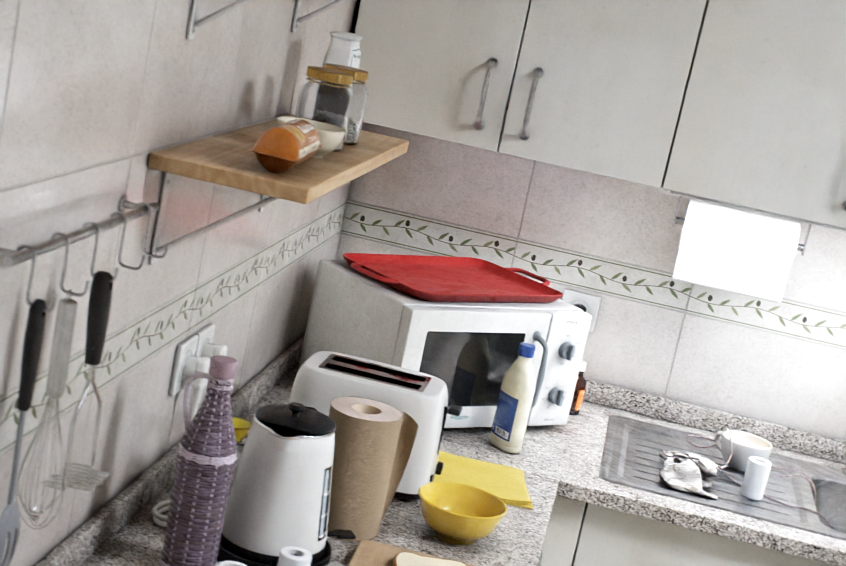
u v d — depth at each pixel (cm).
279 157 201.5
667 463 304.5
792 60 293.7
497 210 341.4
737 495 301.1
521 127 304.1
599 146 302.4
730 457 313.3
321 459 218.4
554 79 301.4
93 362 179.1
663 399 341.6
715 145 298.8
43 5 158.5
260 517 217.0
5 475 179.2
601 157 302.7
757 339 337.6
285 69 263.0
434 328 289.4
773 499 302.7
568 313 309.7
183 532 209.9
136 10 185.3
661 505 284.5
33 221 169.1
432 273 318.1
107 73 180.6
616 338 342.6
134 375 219.0
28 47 157.3
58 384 170.9
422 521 251.5
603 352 343.6
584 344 313.9
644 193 335.6
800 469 325.9
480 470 280.5
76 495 206.4
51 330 182.3
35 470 171.5
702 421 341.1
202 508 209.2
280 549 217.6
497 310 299.0
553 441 309.7
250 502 217.6
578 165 303.7
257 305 283.7
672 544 289.3
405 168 343.0
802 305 334.7
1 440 175.3
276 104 262.5
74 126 174.3
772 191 298.8
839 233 330.7
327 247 336.5
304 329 332.8
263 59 247.4
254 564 216.7
